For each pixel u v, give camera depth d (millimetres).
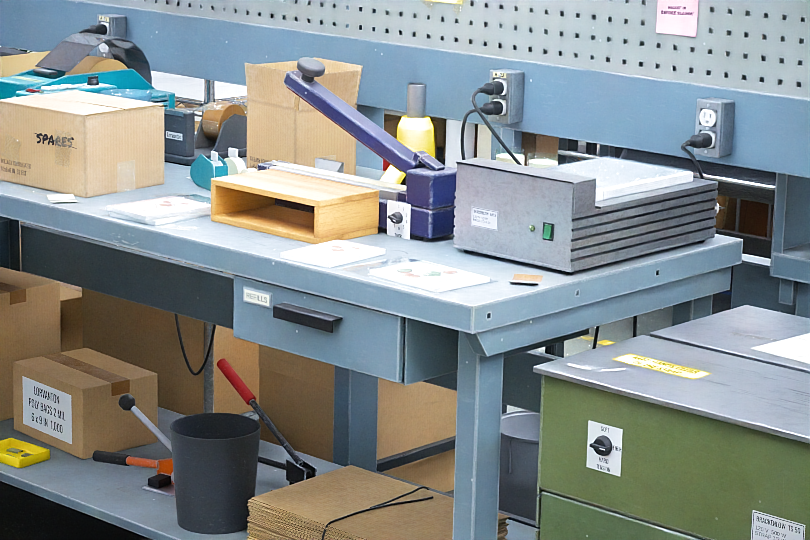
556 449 3337
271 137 4227
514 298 3364
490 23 4160
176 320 4976
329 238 3709
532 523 4484
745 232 7562
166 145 4445
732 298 4138
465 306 3301
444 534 3936
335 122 3893
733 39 3781
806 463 3021
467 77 4221
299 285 3551
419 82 4311
